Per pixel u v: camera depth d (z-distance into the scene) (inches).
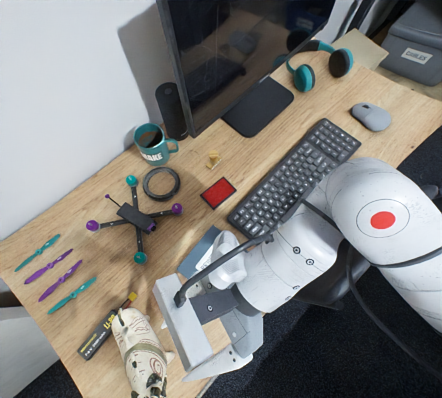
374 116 30.74
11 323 27.61
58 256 27.32
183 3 16.69
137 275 26.44
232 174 30.19
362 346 49.78
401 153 30.57
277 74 35.19
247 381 48.13
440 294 10.19
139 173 30.49
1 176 23.85
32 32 18.99
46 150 24.92
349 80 34.46
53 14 19.14
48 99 22.02
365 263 22.87
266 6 22.22
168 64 28.40
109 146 30.20
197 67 20.74
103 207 29.10
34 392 49.01
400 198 8.65
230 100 26.96
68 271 26.49
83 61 21.96
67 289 26.16
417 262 9.64
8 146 22.48
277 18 24.18
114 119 28.08
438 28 55.43
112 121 28.07
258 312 13.39
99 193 29.71
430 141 64.45
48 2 18.74
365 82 34.24
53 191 28.88
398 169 62.20
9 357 34.19
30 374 45.40
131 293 25.51
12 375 40.00
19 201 26.80
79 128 25.78
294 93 34.02
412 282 10.38
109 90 25.33
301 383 47.93
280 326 51.06
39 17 18.82
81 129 26.02
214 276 11.65
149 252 27.22
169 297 10.93
